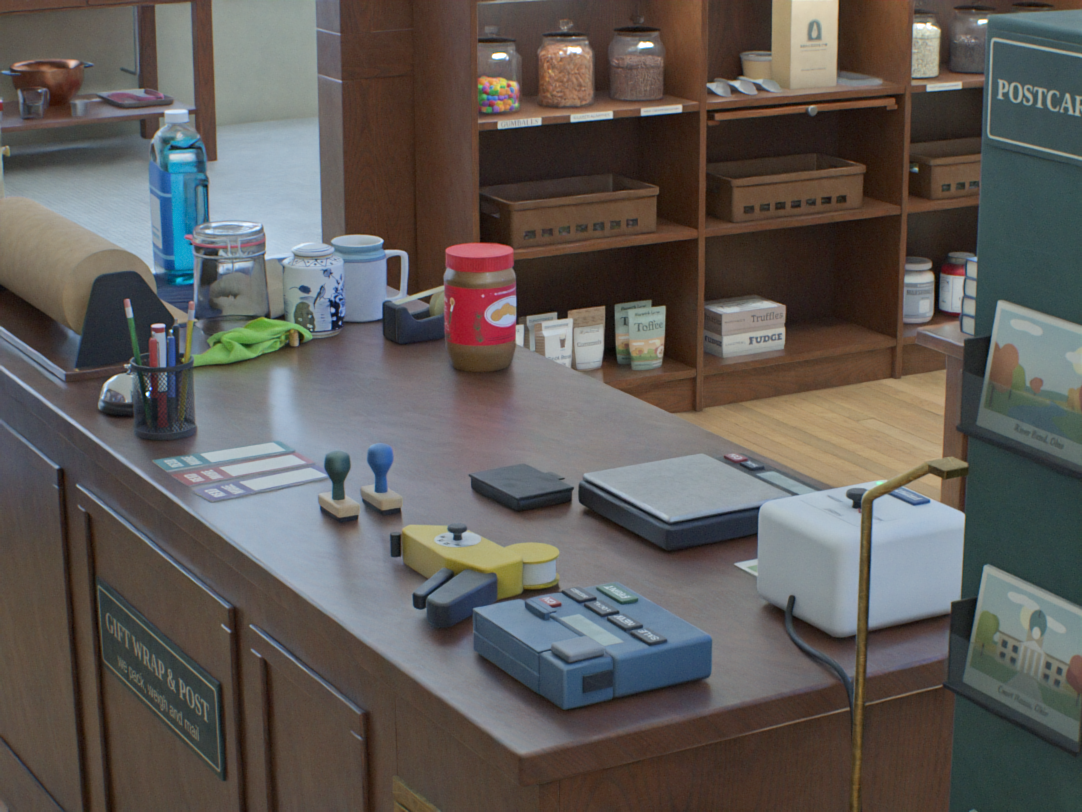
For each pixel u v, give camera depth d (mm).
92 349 3385
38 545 3515
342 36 6054
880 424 6422
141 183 9659
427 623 2483
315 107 11218
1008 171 1854
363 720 2540
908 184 6856
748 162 6702
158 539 3037
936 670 2402
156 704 3136
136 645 3169
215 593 2876
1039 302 1847
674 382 6487
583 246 6209
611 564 2655
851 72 6790
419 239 6298
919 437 6310
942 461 1968
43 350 3476
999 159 1861
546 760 2188
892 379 6849
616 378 6394
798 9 6437
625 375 6423
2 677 3816
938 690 2438
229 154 10280
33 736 3710
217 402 3266
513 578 2551
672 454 3045
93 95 10439
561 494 2851
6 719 3837
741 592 2573
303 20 11068
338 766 2634
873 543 2415
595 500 2805
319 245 3578
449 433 3129
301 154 10272
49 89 10054
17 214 3660
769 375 6640
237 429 3144
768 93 6429
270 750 2809
